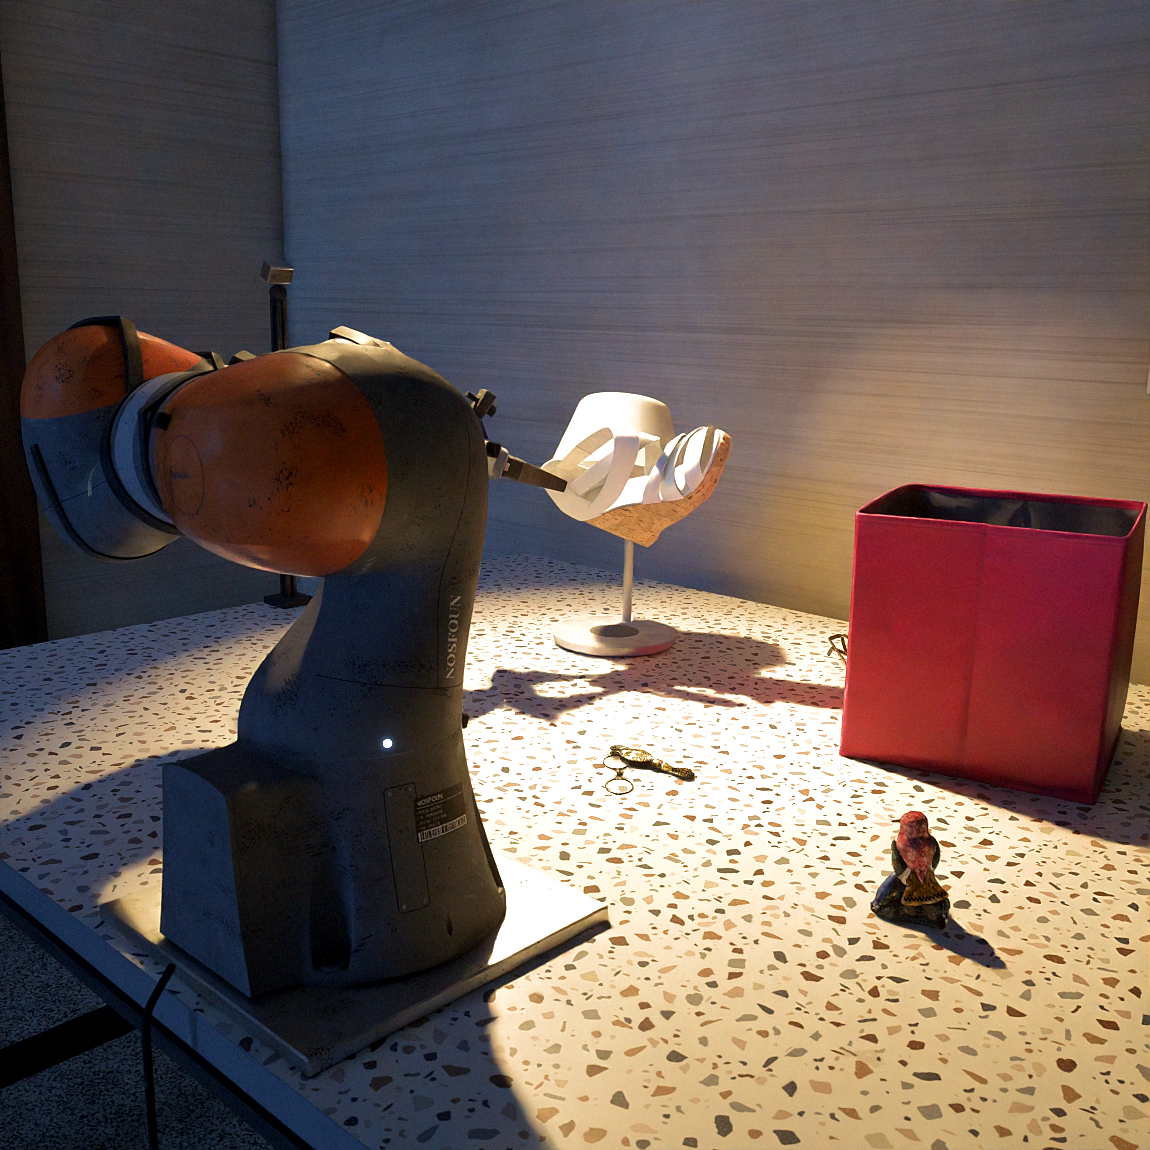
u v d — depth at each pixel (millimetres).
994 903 1015
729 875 1057
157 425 816
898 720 1303
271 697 866
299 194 2907
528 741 1374
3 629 2614
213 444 774
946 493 1497
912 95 1808
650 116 2150
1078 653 1202
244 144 2861
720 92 2041
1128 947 948
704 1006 857
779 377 2044
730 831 1146
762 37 1970
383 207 2697
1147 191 1603
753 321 2063
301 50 2819
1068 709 1214
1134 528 1208
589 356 2336
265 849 832
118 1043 2151
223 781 826
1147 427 1647
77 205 2599
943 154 1789
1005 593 1226
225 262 2875
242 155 2862
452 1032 821
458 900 894
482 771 1283
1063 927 977
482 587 2124
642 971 901
